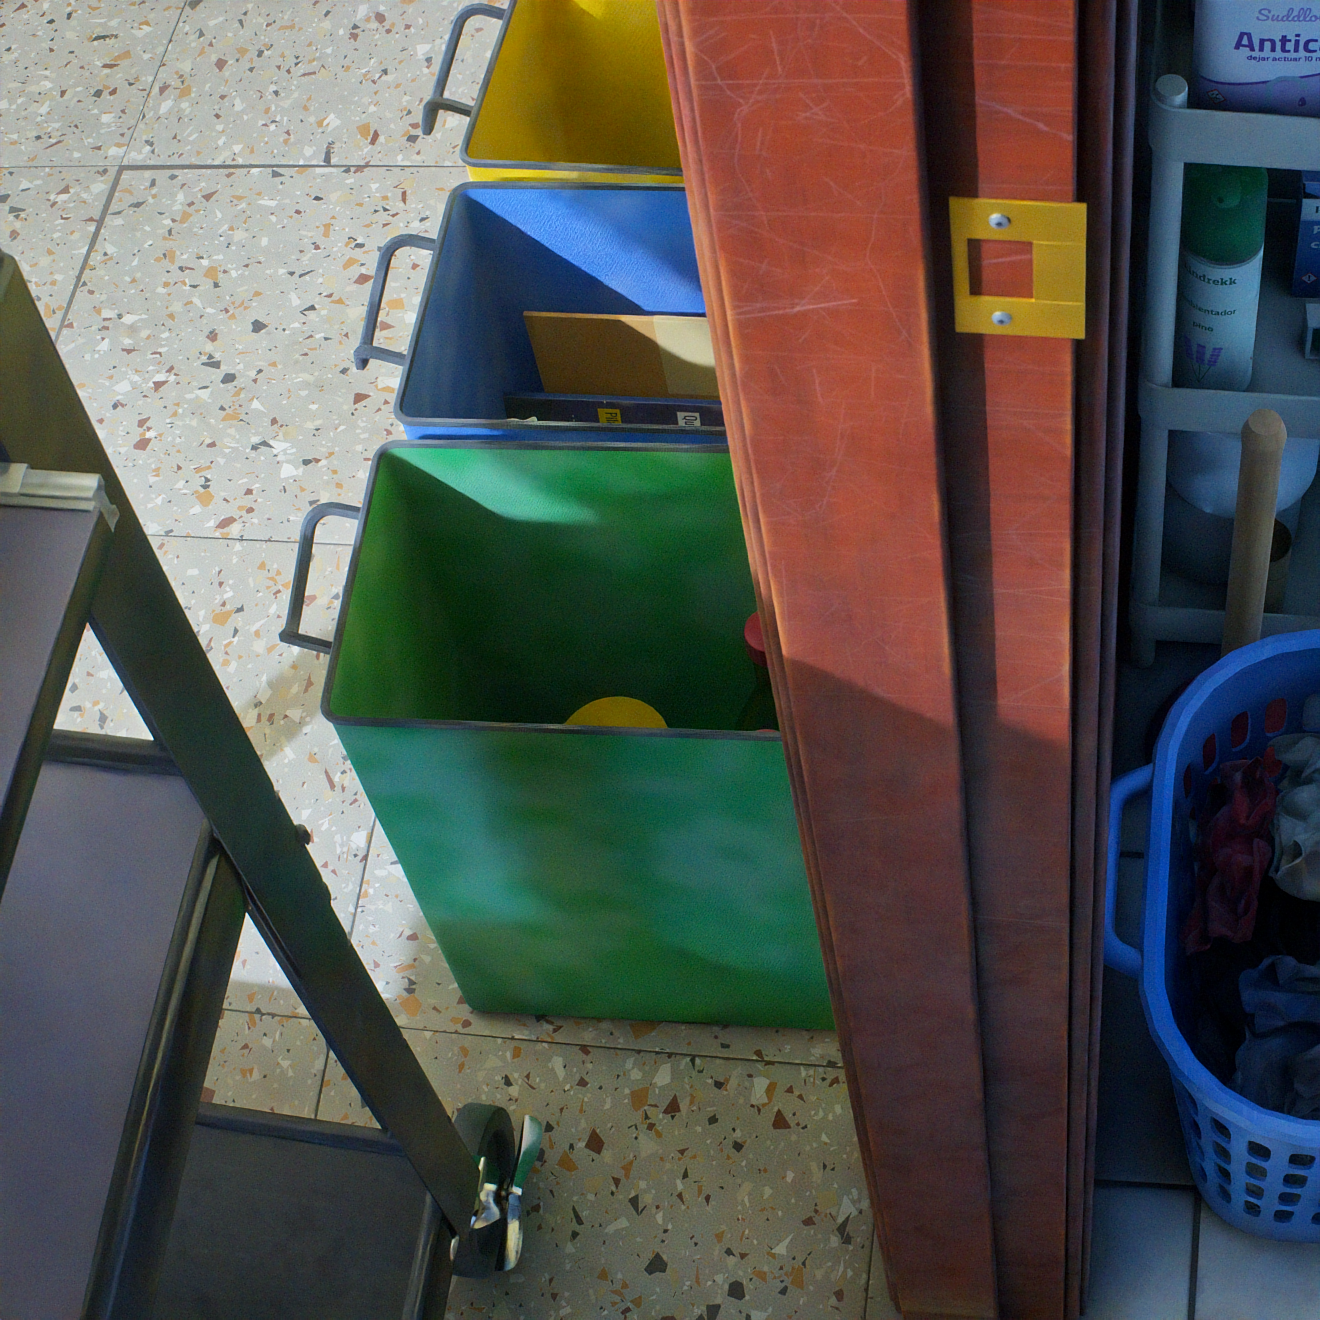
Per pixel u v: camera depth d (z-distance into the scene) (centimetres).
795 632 90.1
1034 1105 129.8
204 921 106.4
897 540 84.6
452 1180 149.4
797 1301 166.5
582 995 173.6
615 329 170.9
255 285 211.5
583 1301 166.4
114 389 206.1
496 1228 167.2
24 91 225.1
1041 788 100.9
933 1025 118.8
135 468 201.8
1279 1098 149.1
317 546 197.5
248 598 195.1
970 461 82.6
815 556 85.8
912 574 86.3
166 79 225.0
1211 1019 156.2
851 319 74.8
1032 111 68.4
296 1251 148.0
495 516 157.1
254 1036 176.2
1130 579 184.8
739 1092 174.2
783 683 96.8
